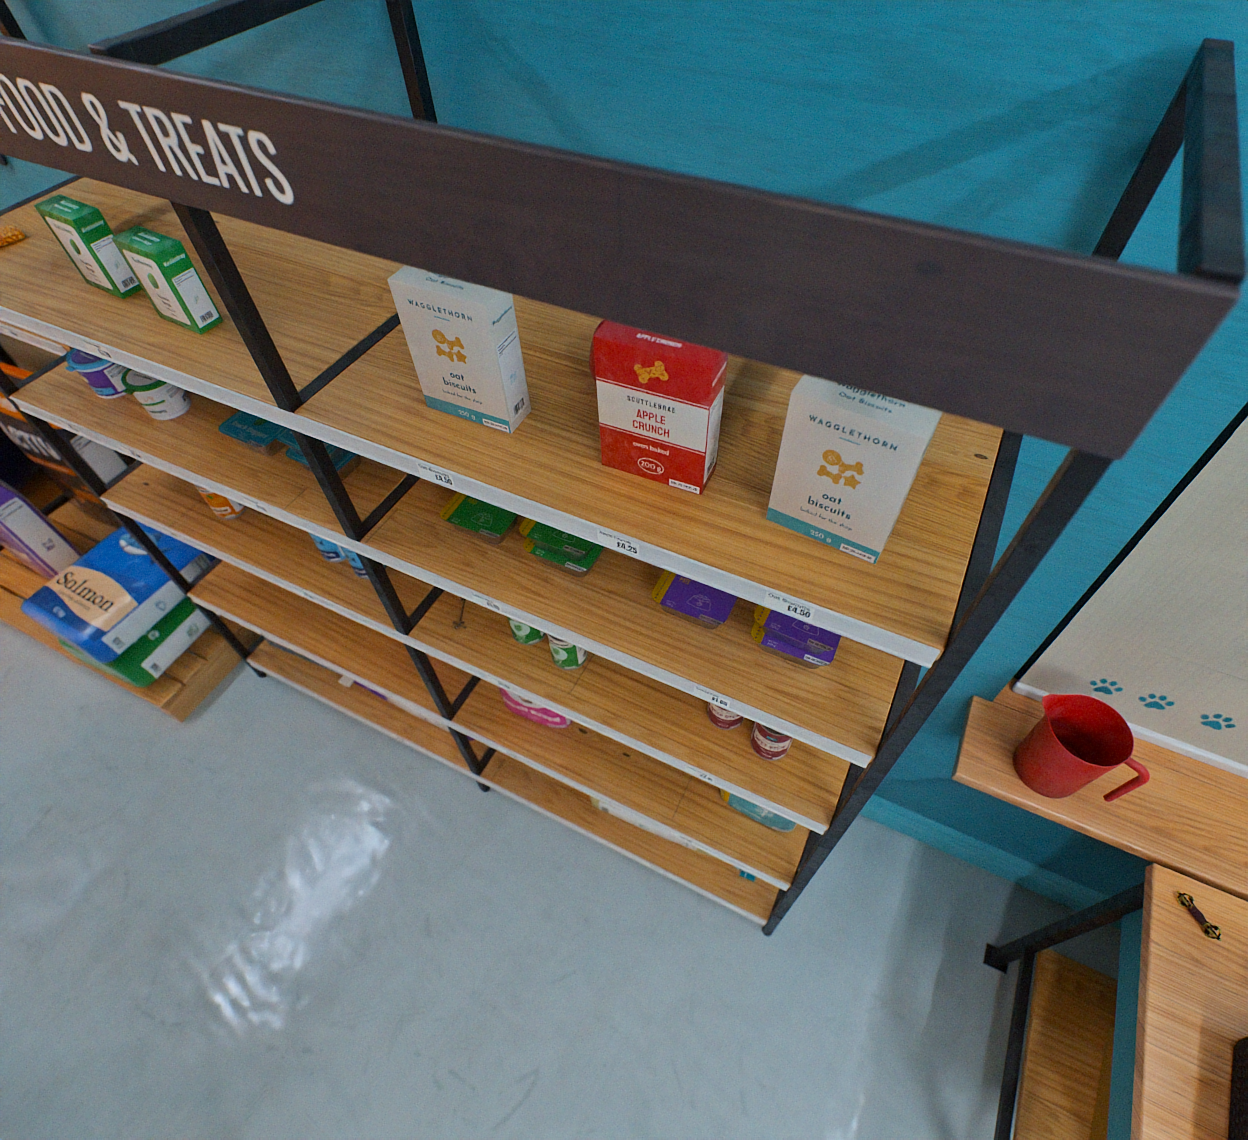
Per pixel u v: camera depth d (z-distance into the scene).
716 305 0.537
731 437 0.938
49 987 1.859
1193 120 0.546
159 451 1.348
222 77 1.184
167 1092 1.719
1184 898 1.225
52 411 1.425
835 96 0.810
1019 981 1.662
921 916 1.941
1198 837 1.303
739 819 1.609
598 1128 1.668
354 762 2.231
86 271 1.155
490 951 1.900
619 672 1.387
